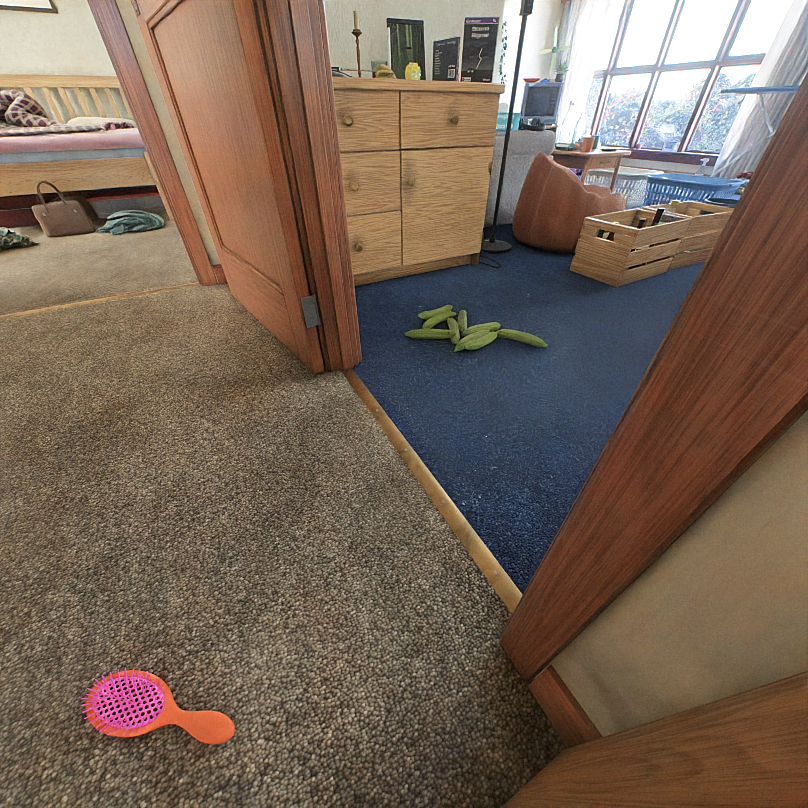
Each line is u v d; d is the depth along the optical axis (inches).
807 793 4.24
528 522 28.00
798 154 5.04
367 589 24.07
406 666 20.67
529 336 48.85
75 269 75.44
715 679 9.68
